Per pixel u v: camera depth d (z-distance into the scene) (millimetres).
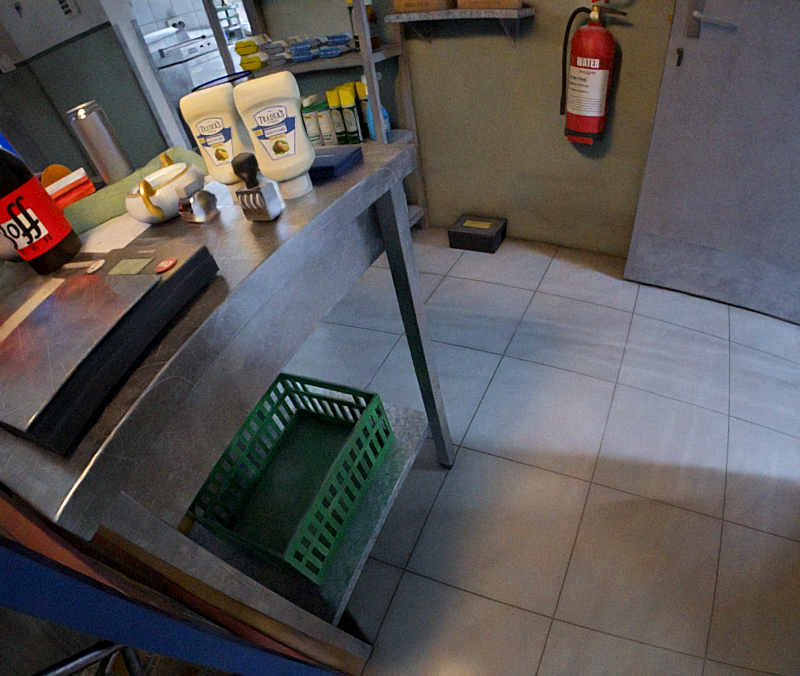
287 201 433
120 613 286
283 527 914
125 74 1315
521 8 968
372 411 894
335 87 1237
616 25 997
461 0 938
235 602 1021
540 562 1107
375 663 969
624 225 1659
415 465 1242
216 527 734
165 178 443
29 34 1103
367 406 878
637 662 984
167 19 1789
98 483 253
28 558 200
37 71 1276
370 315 1576
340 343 1499
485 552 1118
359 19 945
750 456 1283
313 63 1089
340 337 1515
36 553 226
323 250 510
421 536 1135
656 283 1674
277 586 852
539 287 1665
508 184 1639
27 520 353
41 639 290
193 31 1999
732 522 1169
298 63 1094
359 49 1055
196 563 398
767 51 835
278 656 555
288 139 374
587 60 1020
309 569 869
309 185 437
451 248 1816
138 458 287
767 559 1114
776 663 972
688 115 1072
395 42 1157
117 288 285
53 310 278
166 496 378
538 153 1484
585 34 958
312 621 675
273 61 1104
